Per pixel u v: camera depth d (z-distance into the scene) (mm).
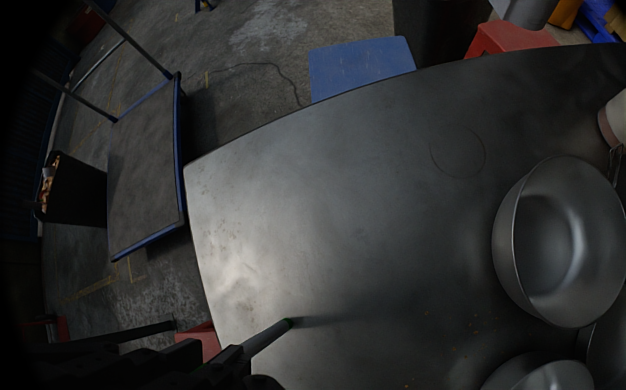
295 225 234
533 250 195
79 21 1653
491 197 211
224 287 234
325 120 248
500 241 165
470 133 224
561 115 210
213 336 517
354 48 594
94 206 997
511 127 218
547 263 190
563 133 207
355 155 237
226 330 226
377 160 233
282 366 212
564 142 205
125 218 936
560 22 929
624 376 136
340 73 584
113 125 1094
